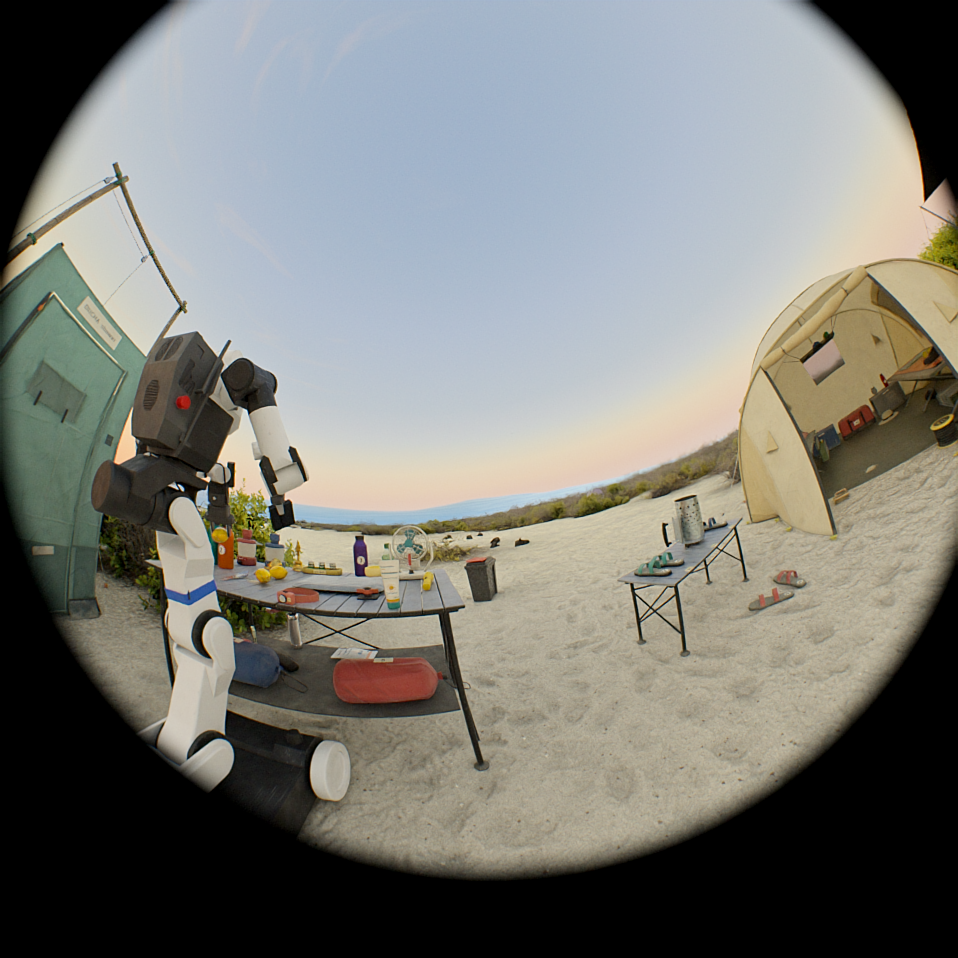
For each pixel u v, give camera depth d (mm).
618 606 1222
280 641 494
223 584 319
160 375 249
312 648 535
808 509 659
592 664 661
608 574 2000
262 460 425
